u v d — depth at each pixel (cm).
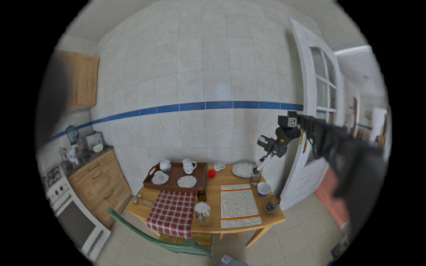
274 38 52.8
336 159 5.3
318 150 10.0
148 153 84.7
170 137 79.2
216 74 65.5
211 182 61.7
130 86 68.0
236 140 77.9
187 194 50.5
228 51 60.1
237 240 60.7
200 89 68.8
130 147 84.4
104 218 38.5
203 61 63.0
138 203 38.6
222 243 59.1
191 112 73.4
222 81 66.8
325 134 8.9
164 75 66.1
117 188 78.4
